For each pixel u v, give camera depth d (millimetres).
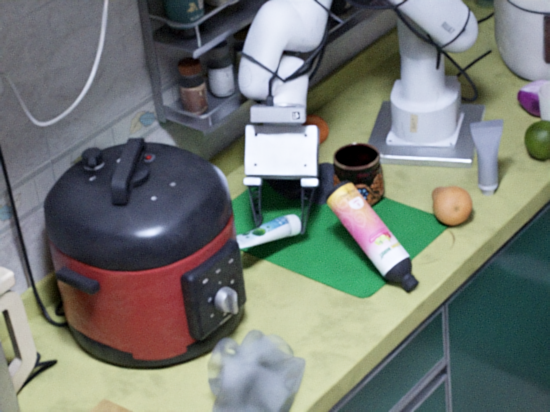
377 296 2340
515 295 2653
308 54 2620
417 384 2443
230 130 2678
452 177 2609
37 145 2291
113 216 2132
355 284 2366
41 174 2317
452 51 2506
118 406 2139
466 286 2481
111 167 2241
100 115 2387
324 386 2170
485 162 2504
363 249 2356
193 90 2435
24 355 2195
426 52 2587
